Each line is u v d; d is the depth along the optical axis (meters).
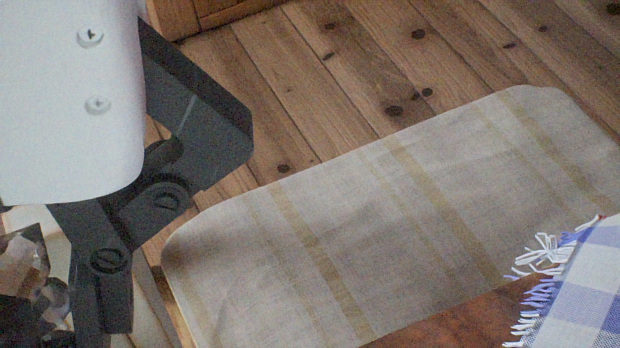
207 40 2.040
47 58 0.251
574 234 0.506
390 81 1.860
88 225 0.296
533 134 1.020
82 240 0.299
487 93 1.796
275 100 1.876
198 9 2.033
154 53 0.276
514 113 1.043
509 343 0.461
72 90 0.258
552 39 1.869
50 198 0.280
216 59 1.991
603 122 1.699
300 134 1.800
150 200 0.299
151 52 0.275
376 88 1.853
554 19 1.908
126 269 0.307
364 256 0.937
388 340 0.474
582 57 1.821
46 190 0.278
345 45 1.956
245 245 0.971
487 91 1.800
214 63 1.983
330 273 0.928
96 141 0.269
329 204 0.998
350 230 0.962
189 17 2.035
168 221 0.305
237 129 0.289
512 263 0.916
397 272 0.920
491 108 1.055
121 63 0.257
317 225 0.975
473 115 1.057
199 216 1.021
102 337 0.323
